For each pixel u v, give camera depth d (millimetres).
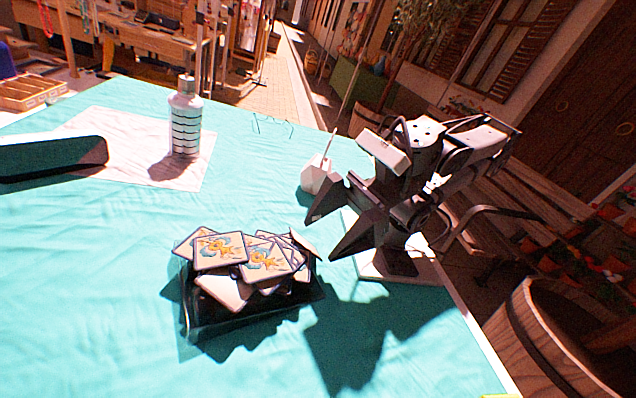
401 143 358
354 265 543
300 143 958
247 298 348
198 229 422
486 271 1851
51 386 264
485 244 1501
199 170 629
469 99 3801
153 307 353
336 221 645
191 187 571
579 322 1163
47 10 837
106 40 2028
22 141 421
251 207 584
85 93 746
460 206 1826
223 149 746
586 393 862
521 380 1031
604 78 2449
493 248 1494
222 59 4962
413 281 548
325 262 523
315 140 1030
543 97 2921
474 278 1937
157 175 566
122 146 607
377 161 375
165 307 358
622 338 955
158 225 463
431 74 4748
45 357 280
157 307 355
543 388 967
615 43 2417
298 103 4602
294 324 399
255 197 617
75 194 459
